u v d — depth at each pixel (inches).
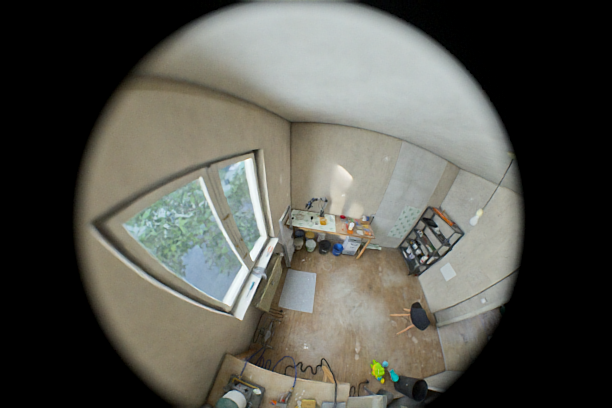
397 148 50.54
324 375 26.83
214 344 18.87
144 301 6.56
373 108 20.79
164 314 9.11
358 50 4.53
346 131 54.42
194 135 12.93
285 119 49.54
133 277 5.92
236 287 38.41
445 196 53.12
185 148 12.29
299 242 99.74
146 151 6.55
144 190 9.14
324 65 8.54
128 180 5.31
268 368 31.97
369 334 44.74
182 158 12.40
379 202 76.96
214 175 22.93
